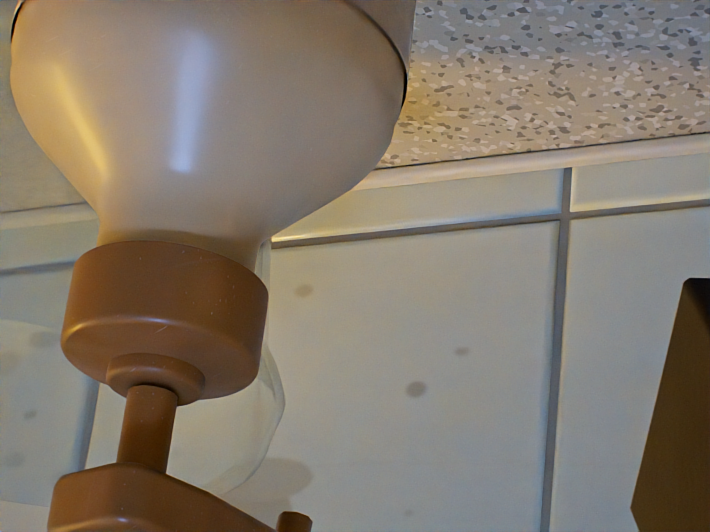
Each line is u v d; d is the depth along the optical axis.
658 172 0.544
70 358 0.305
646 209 0.542
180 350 0.295
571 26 0.497
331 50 0.303
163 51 0.297
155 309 0.290
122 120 0.302
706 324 0.092
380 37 0.313
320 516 0.535
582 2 0.486
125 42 0.298
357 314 0.562
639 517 0.101
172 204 0.302
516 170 0.560
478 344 0.541
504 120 0.544
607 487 0.504
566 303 0.536
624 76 0.516
